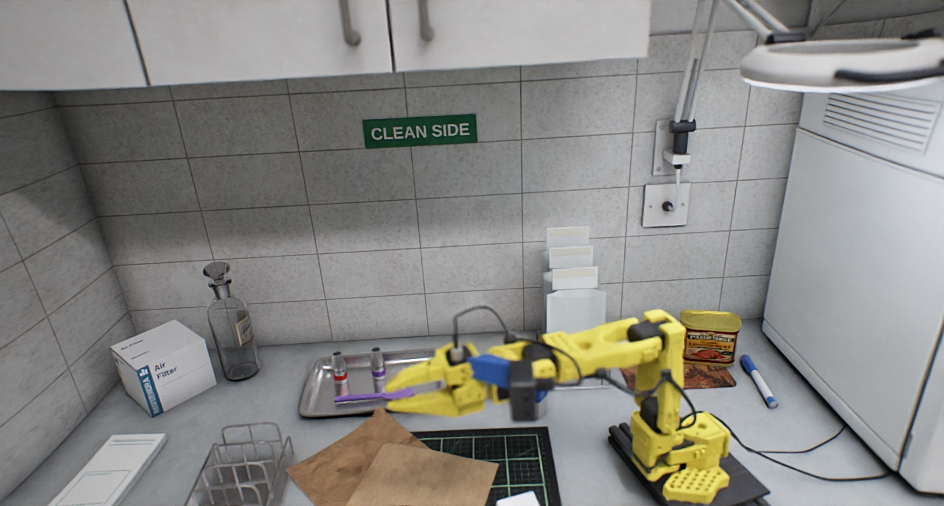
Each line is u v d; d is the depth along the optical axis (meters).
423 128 1.011
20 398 0.880
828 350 0.907
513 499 0.740
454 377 0.570
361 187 1.055
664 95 1.000
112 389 1.081
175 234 1.085
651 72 0.984
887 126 0.757
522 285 1.146
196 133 1.009
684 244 1.117
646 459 0.726
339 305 1.155
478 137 1.022
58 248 0.965
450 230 1.094
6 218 0.870
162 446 0.931
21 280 0.888
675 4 0.947
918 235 0.718
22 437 0.883
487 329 1.186
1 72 0.667
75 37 0.652
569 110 1.007
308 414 0.954
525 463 0.851
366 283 1.136
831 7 0.955
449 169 1.045
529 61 0.672
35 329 0.909
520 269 1.131
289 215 1.075
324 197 1.062
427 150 1.030
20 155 0.902
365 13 0.647
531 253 1.118
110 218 1.069
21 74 0.667
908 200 0.729
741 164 1.054
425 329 1.183
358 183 1.052
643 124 1.020
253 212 1.071
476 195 1.066
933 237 0.697
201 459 0.900
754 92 1.001
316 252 1.107
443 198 1.067
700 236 1.111
